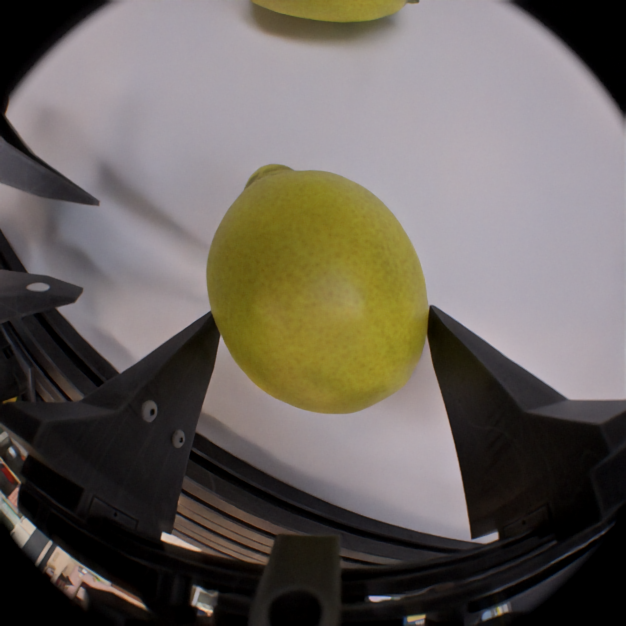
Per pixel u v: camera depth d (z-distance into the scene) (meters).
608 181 0.095
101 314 0.154
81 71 0.096
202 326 0.090
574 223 0.111
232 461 0.173
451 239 0.125
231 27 0.093
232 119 0.115
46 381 0.131
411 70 0.098
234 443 0.175
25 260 0.148
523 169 0.108
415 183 0.119
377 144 0.115
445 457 0.168
